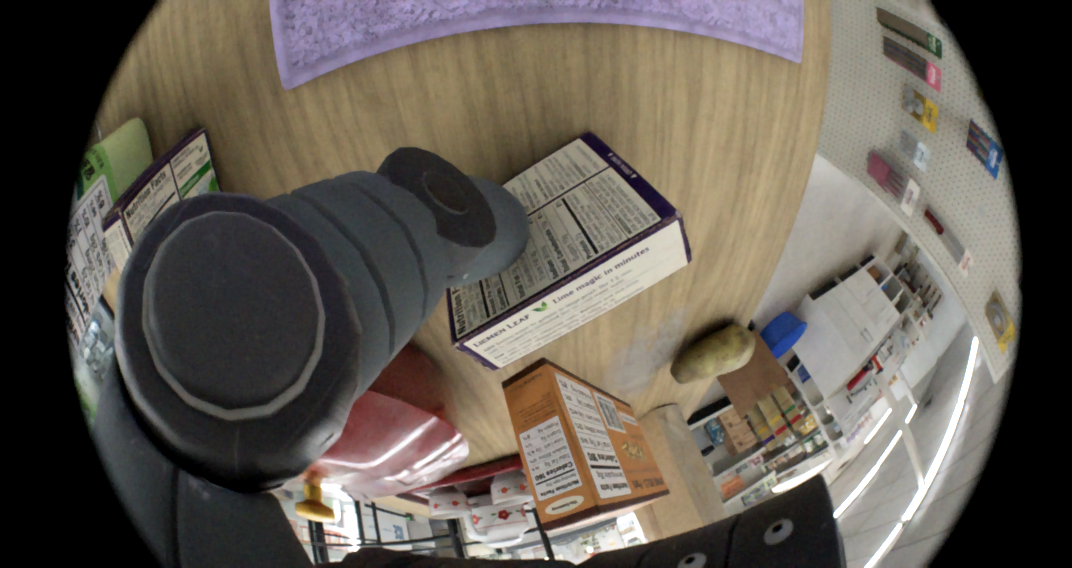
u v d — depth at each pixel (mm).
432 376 207
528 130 138
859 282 2259
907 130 462
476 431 332
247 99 80
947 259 411
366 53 90
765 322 2338
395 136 121
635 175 113
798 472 3982
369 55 91
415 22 88
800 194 220
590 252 103
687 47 122
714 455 3294
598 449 234
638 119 146
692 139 161
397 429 168
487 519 495
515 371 266
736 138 167
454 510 402
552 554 982
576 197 120
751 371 2055
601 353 285
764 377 1992
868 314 1993
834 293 2241
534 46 111
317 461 147
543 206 126
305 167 114
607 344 277
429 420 180
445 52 104
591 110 138
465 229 68
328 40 79
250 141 93
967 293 302
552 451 214
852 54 551
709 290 270
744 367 2092
